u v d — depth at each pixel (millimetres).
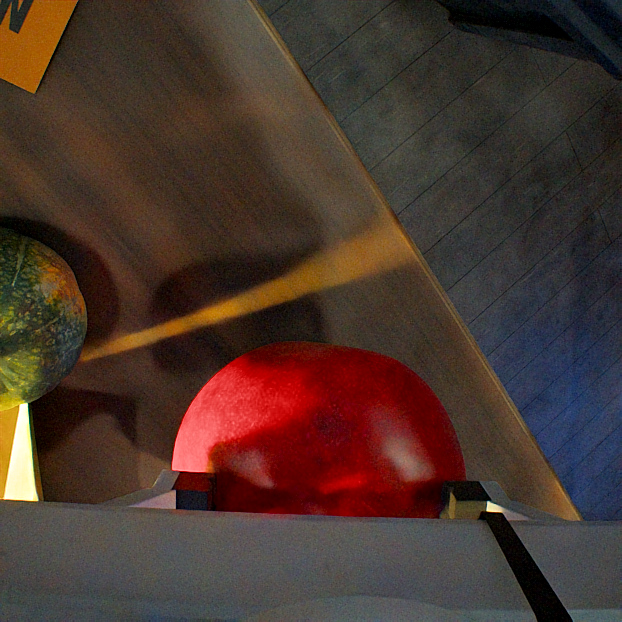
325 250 335
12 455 309
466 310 1600
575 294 1721
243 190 307
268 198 313
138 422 333
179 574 112
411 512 187
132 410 329
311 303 344
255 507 183
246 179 305
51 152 269
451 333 387
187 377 334
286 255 328
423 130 1369
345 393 190
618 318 1824
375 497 183
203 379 337
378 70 1281
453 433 210
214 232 309
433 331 382
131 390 325
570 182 1570
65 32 253
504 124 1437
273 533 129
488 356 1687
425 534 131
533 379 1784
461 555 123
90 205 283
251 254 321
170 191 294
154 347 321
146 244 299
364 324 362
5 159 263
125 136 278
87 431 324
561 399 1862
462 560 121
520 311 1669
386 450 186
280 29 1181
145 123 279
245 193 308
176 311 318
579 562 121
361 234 339
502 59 1373
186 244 307
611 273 1744
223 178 301
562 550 125
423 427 194
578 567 119
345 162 320
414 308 370
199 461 198
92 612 104
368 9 1226
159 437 341
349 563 119
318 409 187
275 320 340
